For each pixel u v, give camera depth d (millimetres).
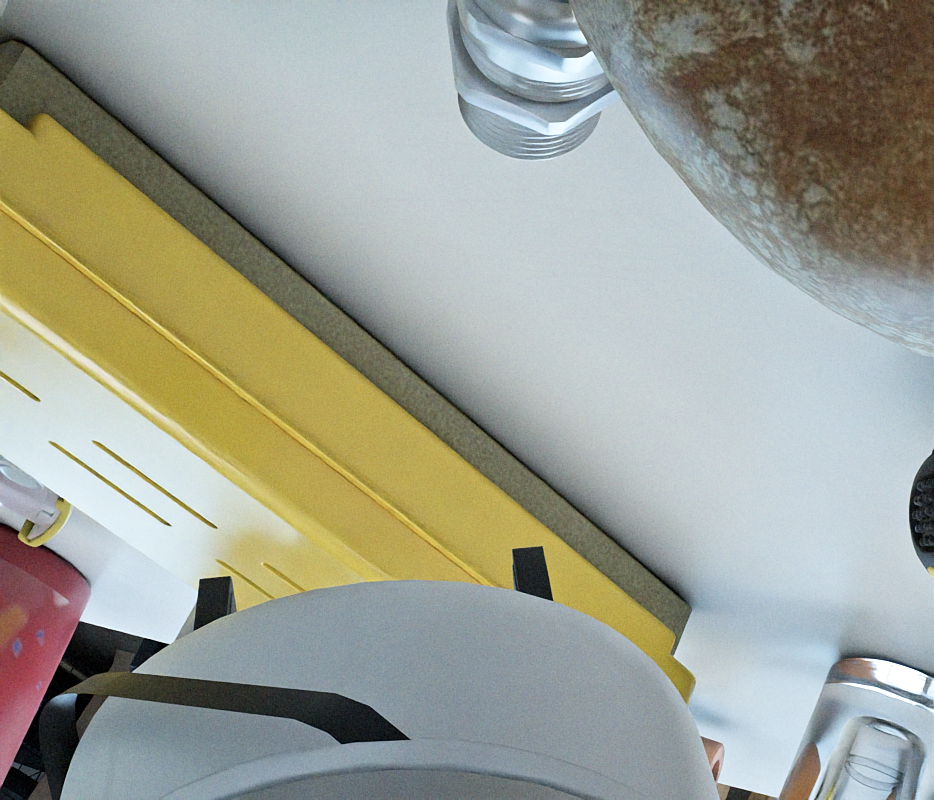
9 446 400
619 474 395
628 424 371
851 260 162
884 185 154
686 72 162
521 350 362
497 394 385
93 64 332
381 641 201
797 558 394
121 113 345
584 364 356
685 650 476
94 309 333
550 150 254
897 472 340
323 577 386
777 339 316
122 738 202
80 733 5393
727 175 166
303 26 292
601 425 377
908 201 154
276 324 359
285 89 312
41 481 414
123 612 711
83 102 341
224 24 302
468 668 197
